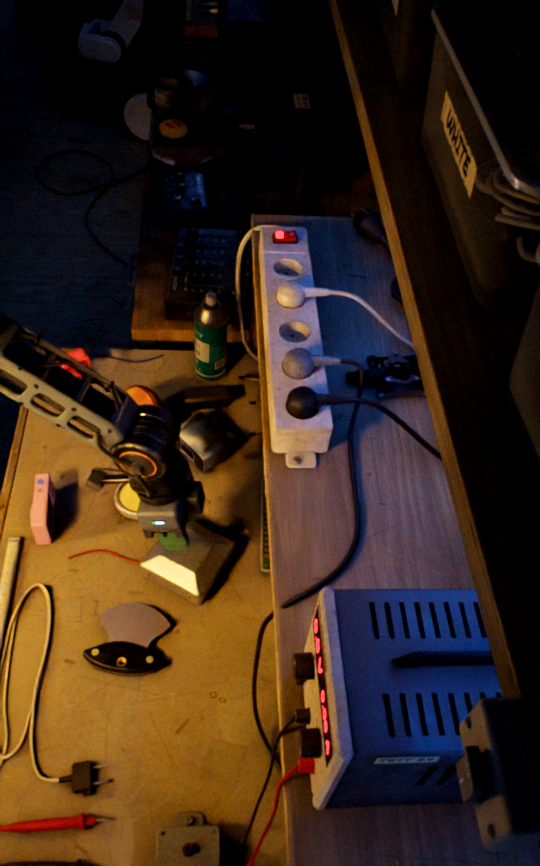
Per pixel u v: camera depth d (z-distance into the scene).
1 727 0.934
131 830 0.870
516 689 0.355
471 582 0.770
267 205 1.706
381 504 0.825
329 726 0.538
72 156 3.237
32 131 3.346
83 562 1.089
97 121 3.439
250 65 1.882
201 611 1.051
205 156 1.785
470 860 0.605
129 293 2.690
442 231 0.590
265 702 0.976
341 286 1.066
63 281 2.706
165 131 1.841
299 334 0.953
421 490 0.841
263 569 1.085
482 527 0.411
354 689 0.537
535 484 0.433
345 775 0.542
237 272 1.209
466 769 0.344
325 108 1.840
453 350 0.502
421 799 0.609
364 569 0.771
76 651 1.003
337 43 1.856
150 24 4.150
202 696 0.976
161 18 4.153
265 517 1.140
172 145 1.836
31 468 1.190
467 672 0.551
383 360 0.964
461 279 0.552
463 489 0.429
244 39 1.831
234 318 1.425
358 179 1.801
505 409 0.470
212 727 0.951
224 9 1.918
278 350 0.908
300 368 0.868
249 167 1.803
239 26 1.814
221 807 0.893
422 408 0.923
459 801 0.621
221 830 0.877
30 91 3.578
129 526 1.133
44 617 1.031
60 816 0.875
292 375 0.877
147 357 1.368
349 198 1.746
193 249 1.506
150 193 1.704
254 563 1.106
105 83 3.323
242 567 1.100
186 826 0.841
